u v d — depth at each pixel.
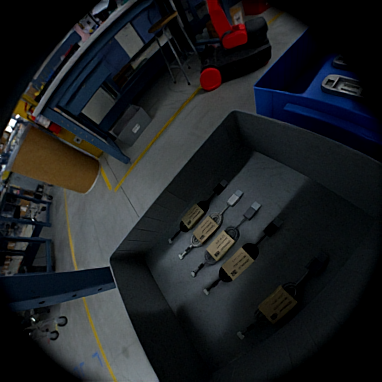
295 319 0.141
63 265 1.537
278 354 0.110
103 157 1.763
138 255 0.302
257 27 0.719
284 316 0.153
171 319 0.220
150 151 1.279
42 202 2.285
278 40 0.964
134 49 2.739
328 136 0.165
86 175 1.532
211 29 1.296
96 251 1.246
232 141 0.260
